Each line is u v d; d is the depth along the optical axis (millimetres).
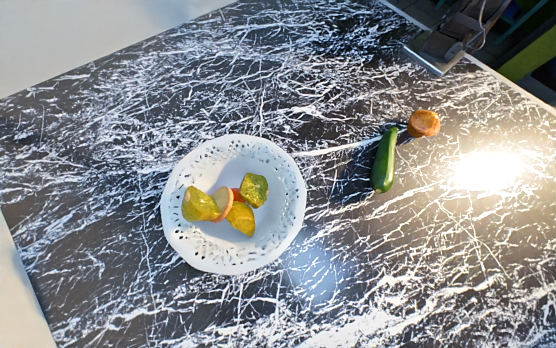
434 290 392
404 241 424
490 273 411
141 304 352
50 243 378
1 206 397
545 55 1611
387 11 732
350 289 383
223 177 407
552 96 1787
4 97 491
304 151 490
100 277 363
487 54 2088
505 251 430
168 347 333
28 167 430
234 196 371
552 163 525
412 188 471
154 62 565
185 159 352
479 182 489
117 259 376
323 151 493
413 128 496
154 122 492
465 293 394
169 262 380
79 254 375
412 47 640
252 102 535
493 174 501
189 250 299
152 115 499
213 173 386
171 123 494
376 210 445
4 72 460
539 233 450
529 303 395
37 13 430
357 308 372
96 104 501
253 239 342
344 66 610
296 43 635
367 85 587
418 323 369
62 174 429
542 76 1858
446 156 512
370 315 369
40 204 403
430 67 619
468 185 484
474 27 517
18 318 307
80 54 525
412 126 496
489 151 526
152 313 348
